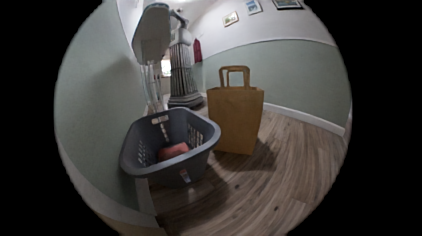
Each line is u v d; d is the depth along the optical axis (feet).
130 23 0.997
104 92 0.576
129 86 1.816
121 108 1.106
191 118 1.452
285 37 1.269
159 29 1.136
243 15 1.999
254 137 1.176
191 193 0.796
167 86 13.317
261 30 1.901
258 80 3.107
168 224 0.295
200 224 0.347
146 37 1.256
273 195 0.470
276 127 1.881
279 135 1.554
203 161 0.815
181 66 3.469
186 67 3.666
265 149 1.323
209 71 5.677
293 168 0.664
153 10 0.513
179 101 3.771
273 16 1.032
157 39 1.464
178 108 1.772
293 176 0.541
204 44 5.085
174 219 0.388
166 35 1.483
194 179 0.927
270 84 2.692
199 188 0.872
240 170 1.064
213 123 0.999
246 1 1.234
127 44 1.335
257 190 0.656
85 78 0.197
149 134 1.514
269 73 2.566
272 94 2.742
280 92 2.411
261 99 0.959
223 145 1.484
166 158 1.266
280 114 2.557
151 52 2.242
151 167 0.448
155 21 0.822
